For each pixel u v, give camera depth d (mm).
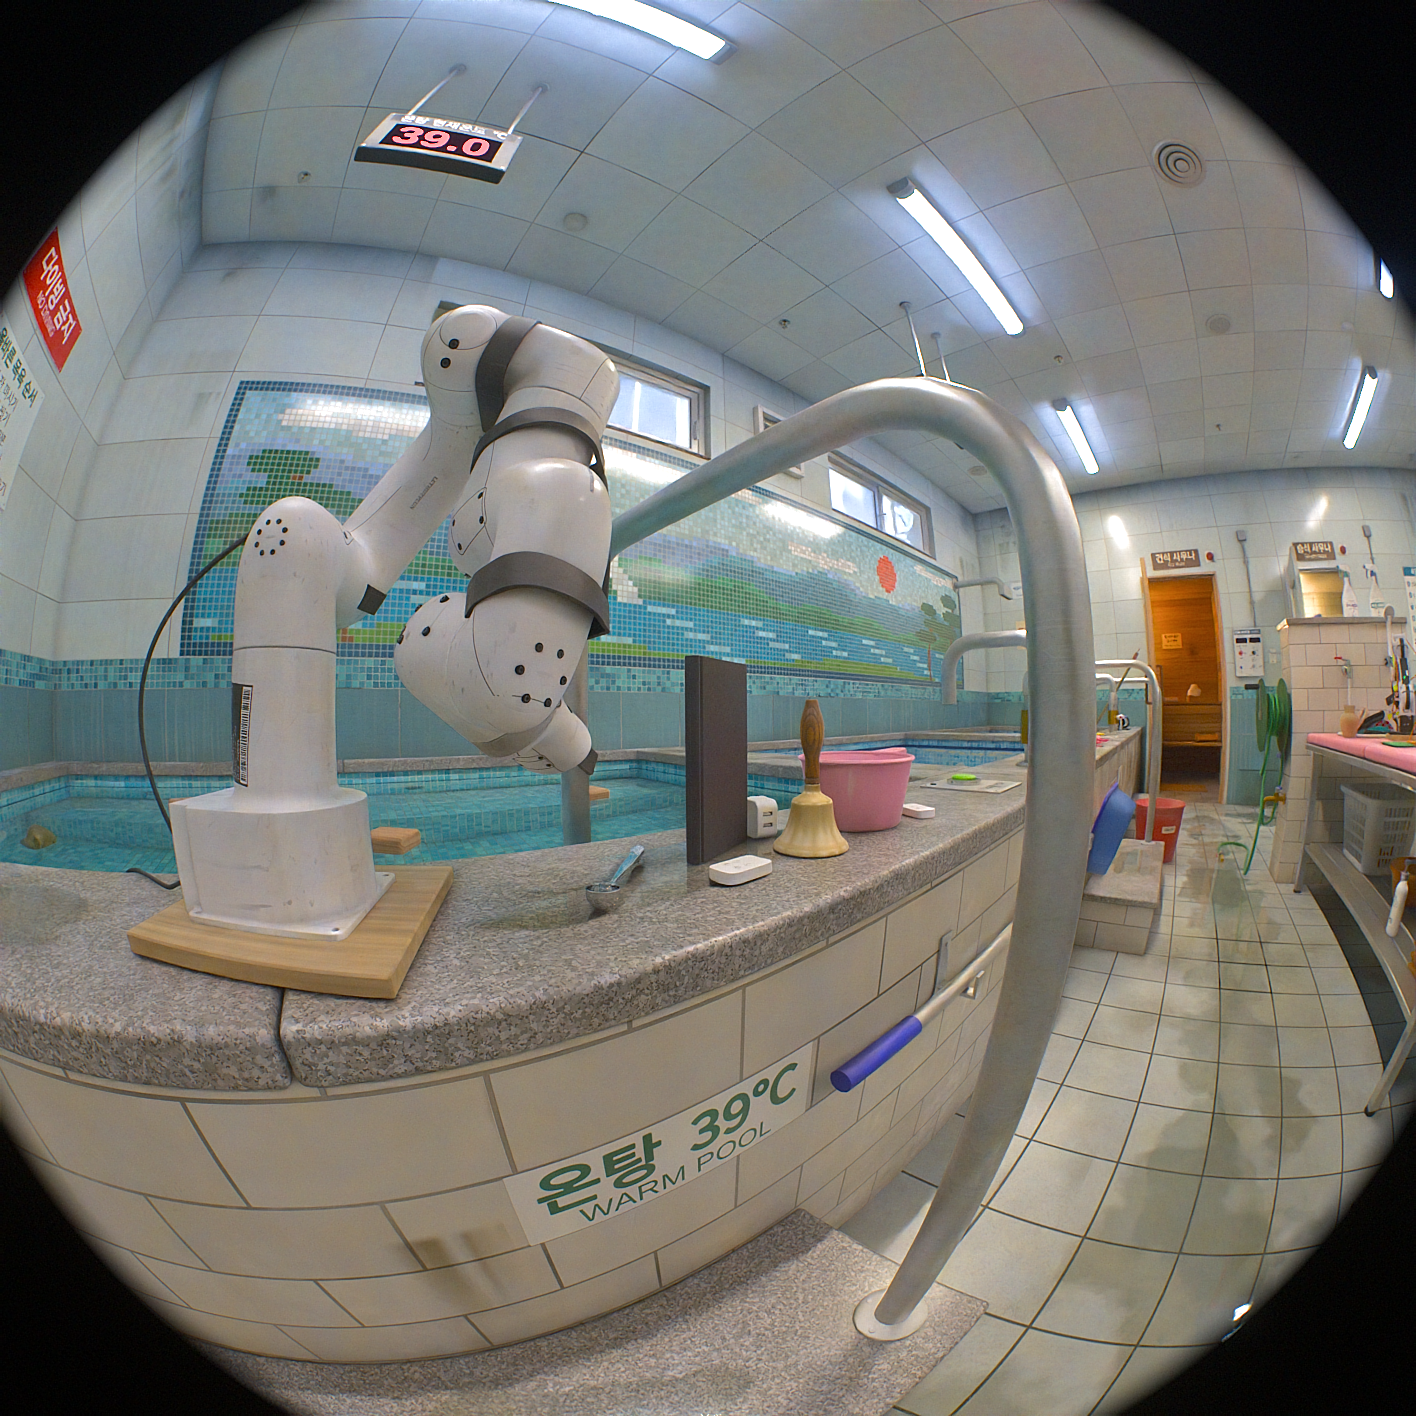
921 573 3773
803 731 525
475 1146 215
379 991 197
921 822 631
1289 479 1861
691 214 1429
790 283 1869
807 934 365
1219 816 2404
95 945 123
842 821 598
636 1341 208
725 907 370
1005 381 2389
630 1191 279
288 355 1143
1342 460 1217
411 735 1585
